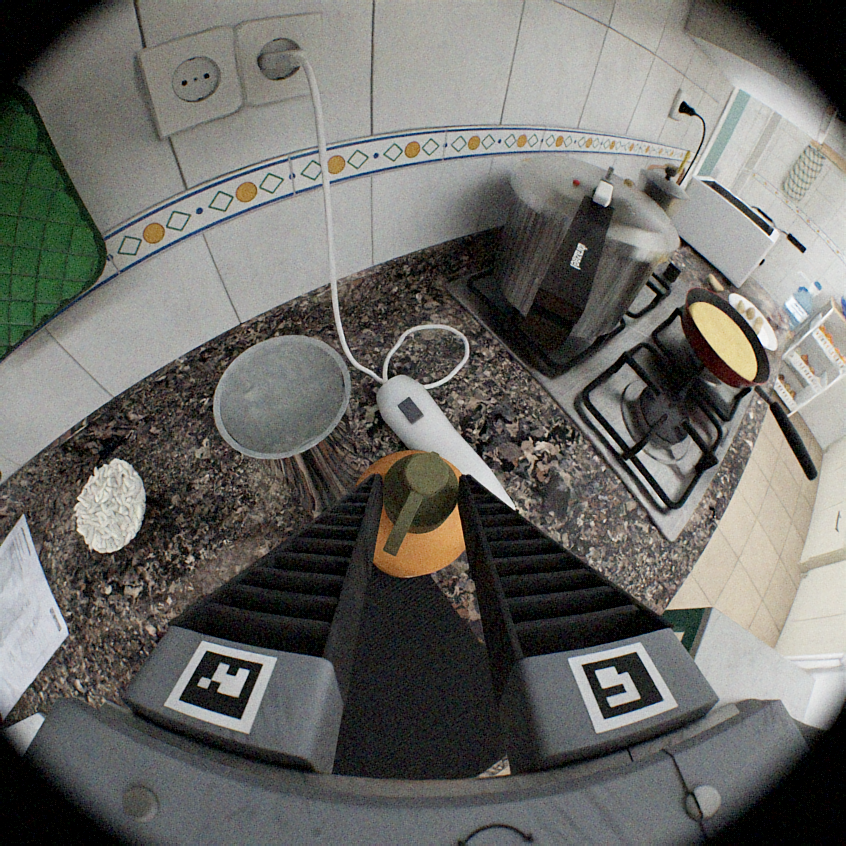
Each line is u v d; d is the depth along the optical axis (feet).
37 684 0.595
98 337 0.883
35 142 0.275
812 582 3.066
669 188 1.252
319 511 1.165
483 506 0.404
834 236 3.064
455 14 0.651
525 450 1.330
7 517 0.902
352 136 0.932
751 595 3.478
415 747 0.776
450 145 1.159
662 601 1.036
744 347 1.440
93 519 0.873
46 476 0.998
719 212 1.982
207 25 0.395
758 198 4.328
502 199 1.606
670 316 1.740
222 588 0.237
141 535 1.037
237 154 0.768
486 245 1.800
